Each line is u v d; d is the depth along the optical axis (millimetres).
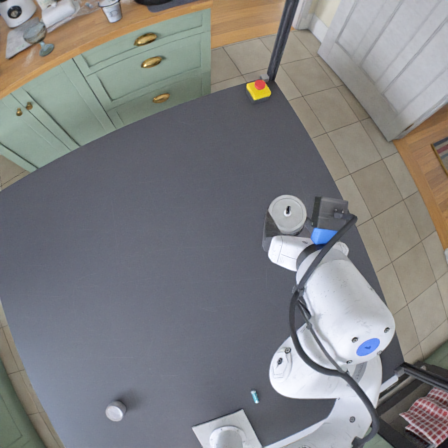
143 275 852
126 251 865
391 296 1525
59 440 1323
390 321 209
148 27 880
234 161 922
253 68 1816
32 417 1347
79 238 871
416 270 1555
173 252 866
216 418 765
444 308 1503
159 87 1273
